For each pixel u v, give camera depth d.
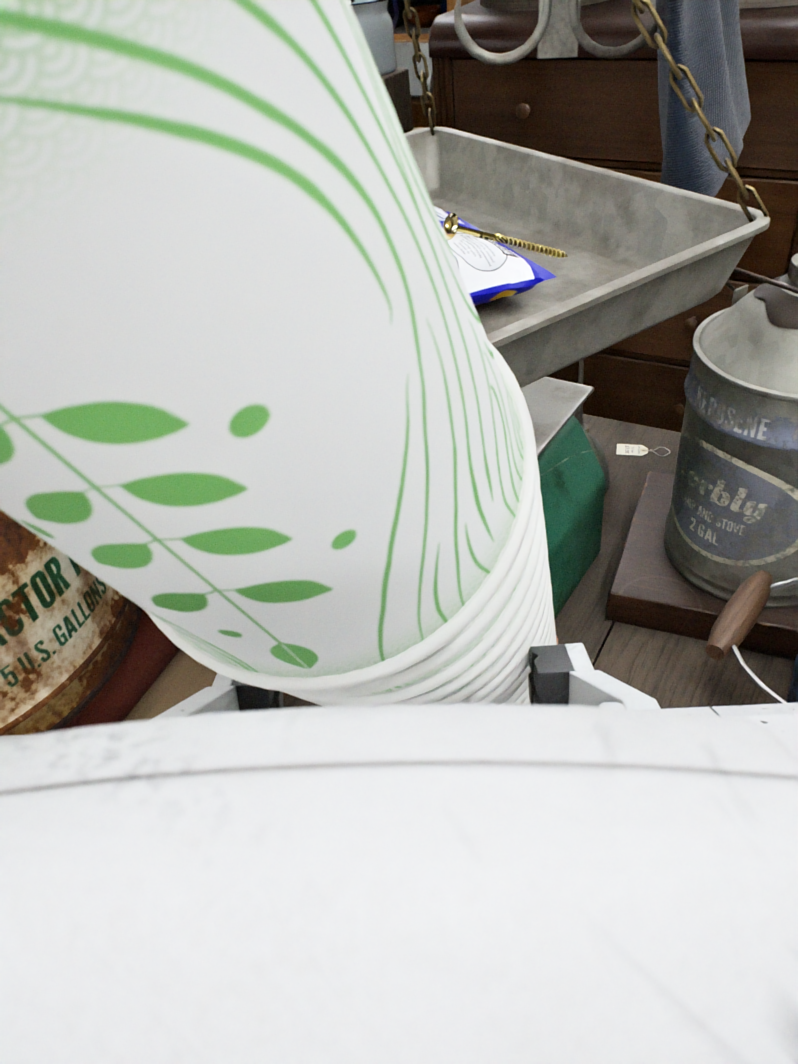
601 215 0.510
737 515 0.738
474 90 1.901
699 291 0.435
